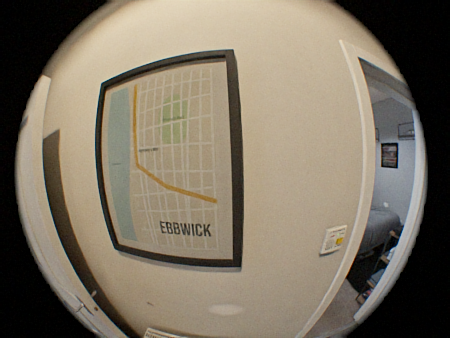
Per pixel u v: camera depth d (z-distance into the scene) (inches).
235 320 14.46
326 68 9.80
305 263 12.46
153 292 14.53
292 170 11.43
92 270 15.60
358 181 10.99
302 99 10.58
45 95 7.20
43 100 7.13
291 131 11.05
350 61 8.75
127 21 10.03
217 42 10.32
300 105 10.68
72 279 9.38
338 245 11.34
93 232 14.01
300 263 12.48
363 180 10.63
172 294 14.23
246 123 11.24
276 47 9.99
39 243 10.04
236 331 15.08
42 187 8.42
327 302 12.72
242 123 11.26
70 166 13.10
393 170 62.81
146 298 14.99
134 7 9.55
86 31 10.19
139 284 14.54
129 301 15.78
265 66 10.42
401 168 54.06
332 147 10.88
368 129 9.69
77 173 13.09
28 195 8.64
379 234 46.09
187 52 10.63
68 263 9.86
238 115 10.48
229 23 9.84
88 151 12.55
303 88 10.42
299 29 9.28
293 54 9.95
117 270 14.58
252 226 12.22
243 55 10.40
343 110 10.28
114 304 16.87
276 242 12.29
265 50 10.15
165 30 10.27
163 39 10.47
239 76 10.74
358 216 10.99
